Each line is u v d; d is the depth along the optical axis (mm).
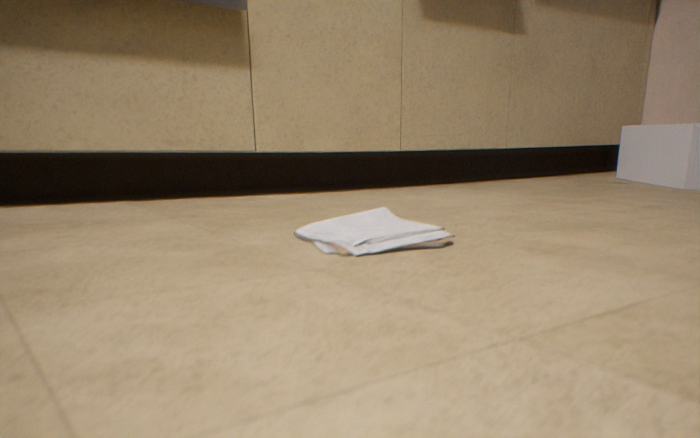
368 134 1589
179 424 315
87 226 953
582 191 1595
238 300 549
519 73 1889
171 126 1281
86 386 362
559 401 345
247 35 1338
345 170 1651
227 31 1309
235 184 1466
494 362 403
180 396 348
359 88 1542
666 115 2282
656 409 337
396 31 1573
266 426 313
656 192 1552
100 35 1166
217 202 1308
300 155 1556
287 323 484
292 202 1337
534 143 2006
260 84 1380
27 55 1105
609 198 1420
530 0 1847
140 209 1167
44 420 320
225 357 409
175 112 1280
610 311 521
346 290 589
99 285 596
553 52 1963
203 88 1304
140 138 1249
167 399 345
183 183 1390
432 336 455
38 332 457
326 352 420
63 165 1236
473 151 1937
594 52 2089
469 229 974
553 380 375
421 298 562
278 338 448
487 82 1814
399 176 1774
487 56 1791
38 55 1114
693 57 2176
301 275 650
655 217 1098
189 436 303
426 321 492
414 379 374
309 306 533
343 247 775
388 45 1568
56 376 376
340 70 1497
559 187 1719
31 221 995
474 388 361
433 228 860
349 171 1659
